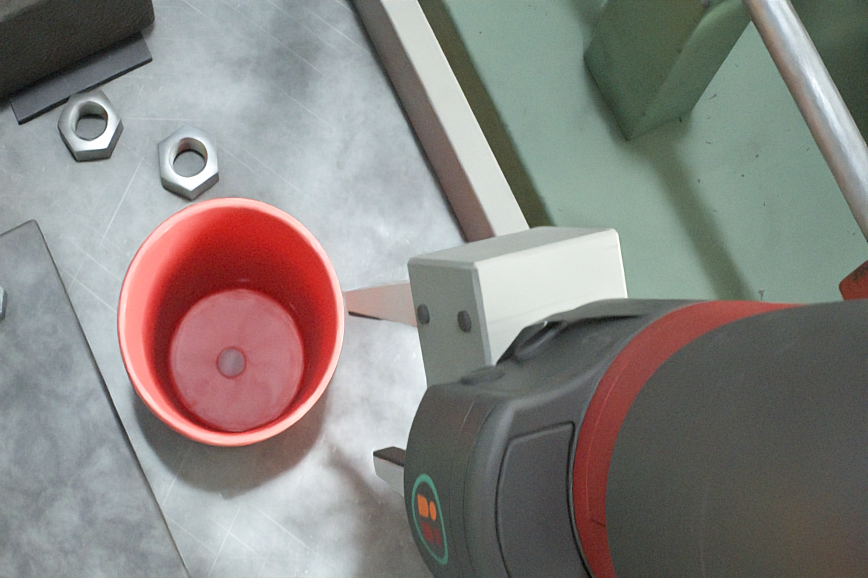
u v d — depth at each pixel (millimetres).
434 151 864
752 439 338
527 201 1042
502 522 403
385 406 854
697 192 1023
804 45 800
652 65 928
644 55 933
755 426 339
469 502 404
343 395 853
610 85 1008
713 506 342
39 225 859
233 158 876
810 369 338
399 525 841
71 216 861
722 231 1019
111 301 853
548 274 487
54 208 861
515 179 1047
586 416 408
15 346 818
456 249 520
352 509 841
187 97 882
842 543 314
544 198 1013
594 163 1021
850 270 1021
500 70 1029
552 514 408
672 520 355
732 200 1024
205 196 870
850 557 313
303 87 889
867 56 1055
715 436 348
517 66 1031
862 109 1046
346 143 884
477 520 403
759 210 1024
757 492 332
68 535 800
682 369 372
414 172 883
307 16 898
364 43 897
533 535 405
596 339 427
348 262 869
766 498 329
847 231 1026
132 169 870
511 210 821
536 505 405
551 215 1012
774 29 803
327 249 870
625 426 380
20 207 860
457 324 495
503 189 823
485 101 1037
